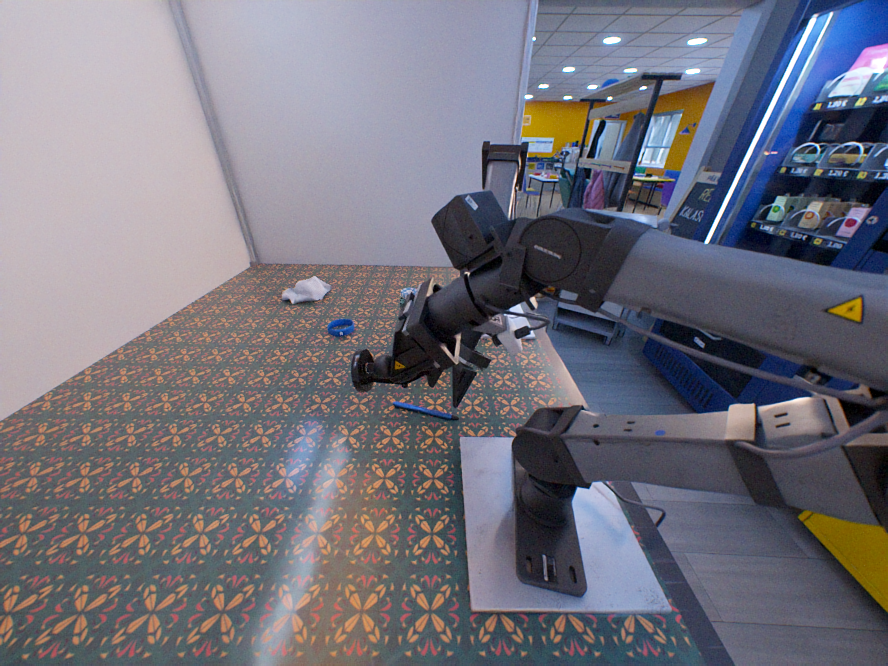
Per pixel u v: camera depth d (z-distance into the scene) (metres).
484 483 0.431
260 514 0.399
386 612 0.318
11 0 0.530
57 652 0.290
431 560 0.358
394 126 0.993
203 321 0.823
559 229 0.238
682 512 1.189
